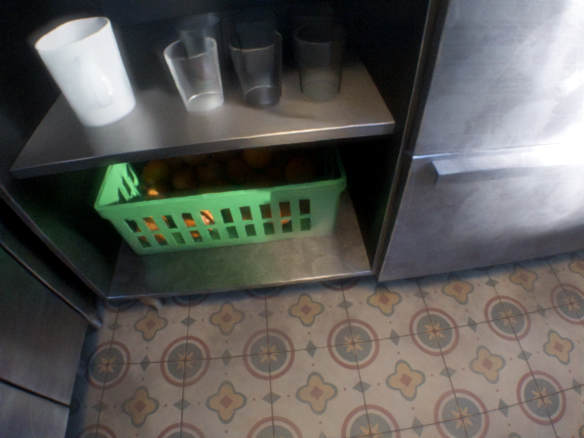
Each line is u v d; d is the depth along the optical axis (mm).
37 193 513
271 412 684
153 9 792
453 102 380
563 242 671
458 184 491
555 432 599
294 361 754
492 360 717
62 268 615
